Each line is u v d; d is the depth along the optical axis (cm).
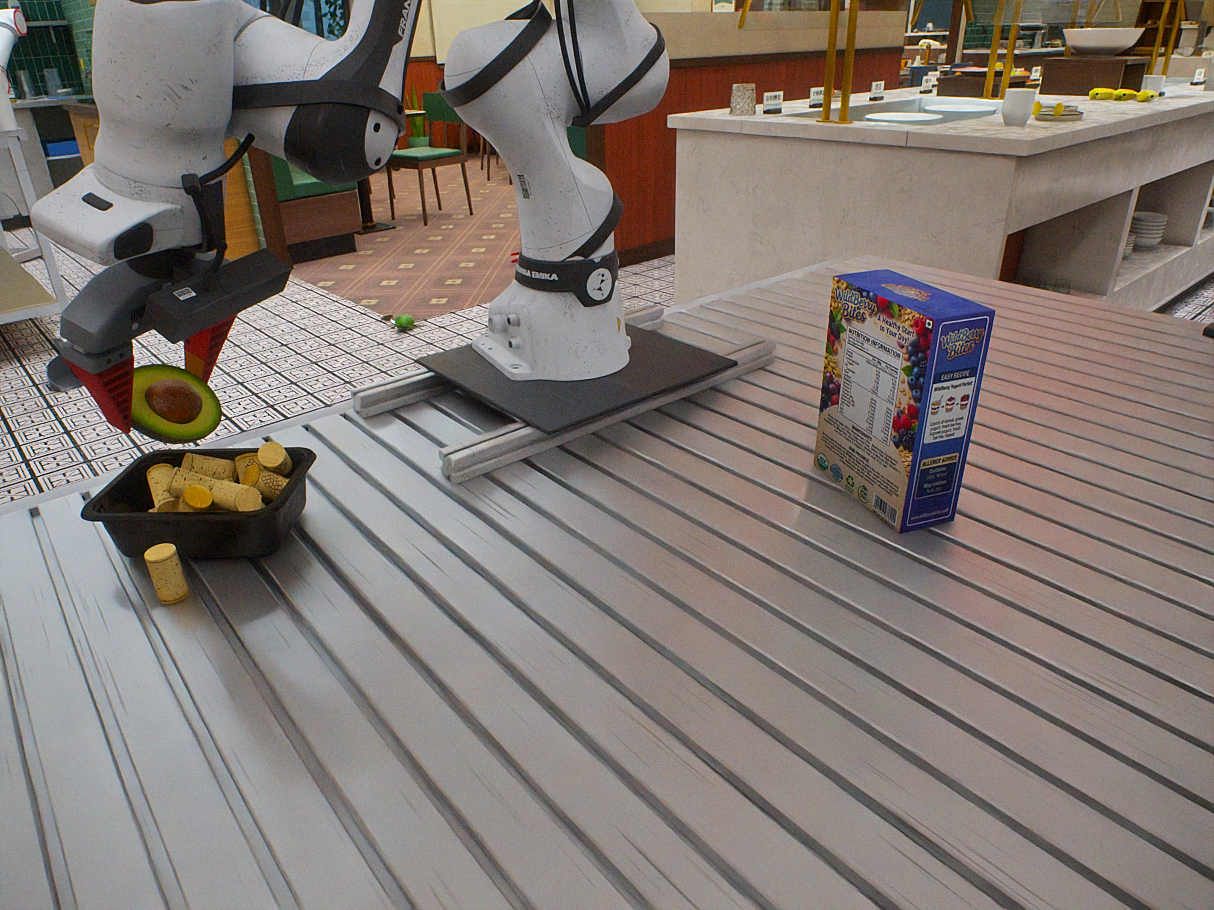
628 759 50.8
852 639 60.0
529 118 83.7
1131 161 250.9
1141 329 117.6
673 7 1043.5
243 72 58.0
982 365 66.7
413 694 56.5
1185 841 44.0
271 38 58.4
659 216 454.1
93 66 52.3
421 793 49.0
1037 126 215.0
